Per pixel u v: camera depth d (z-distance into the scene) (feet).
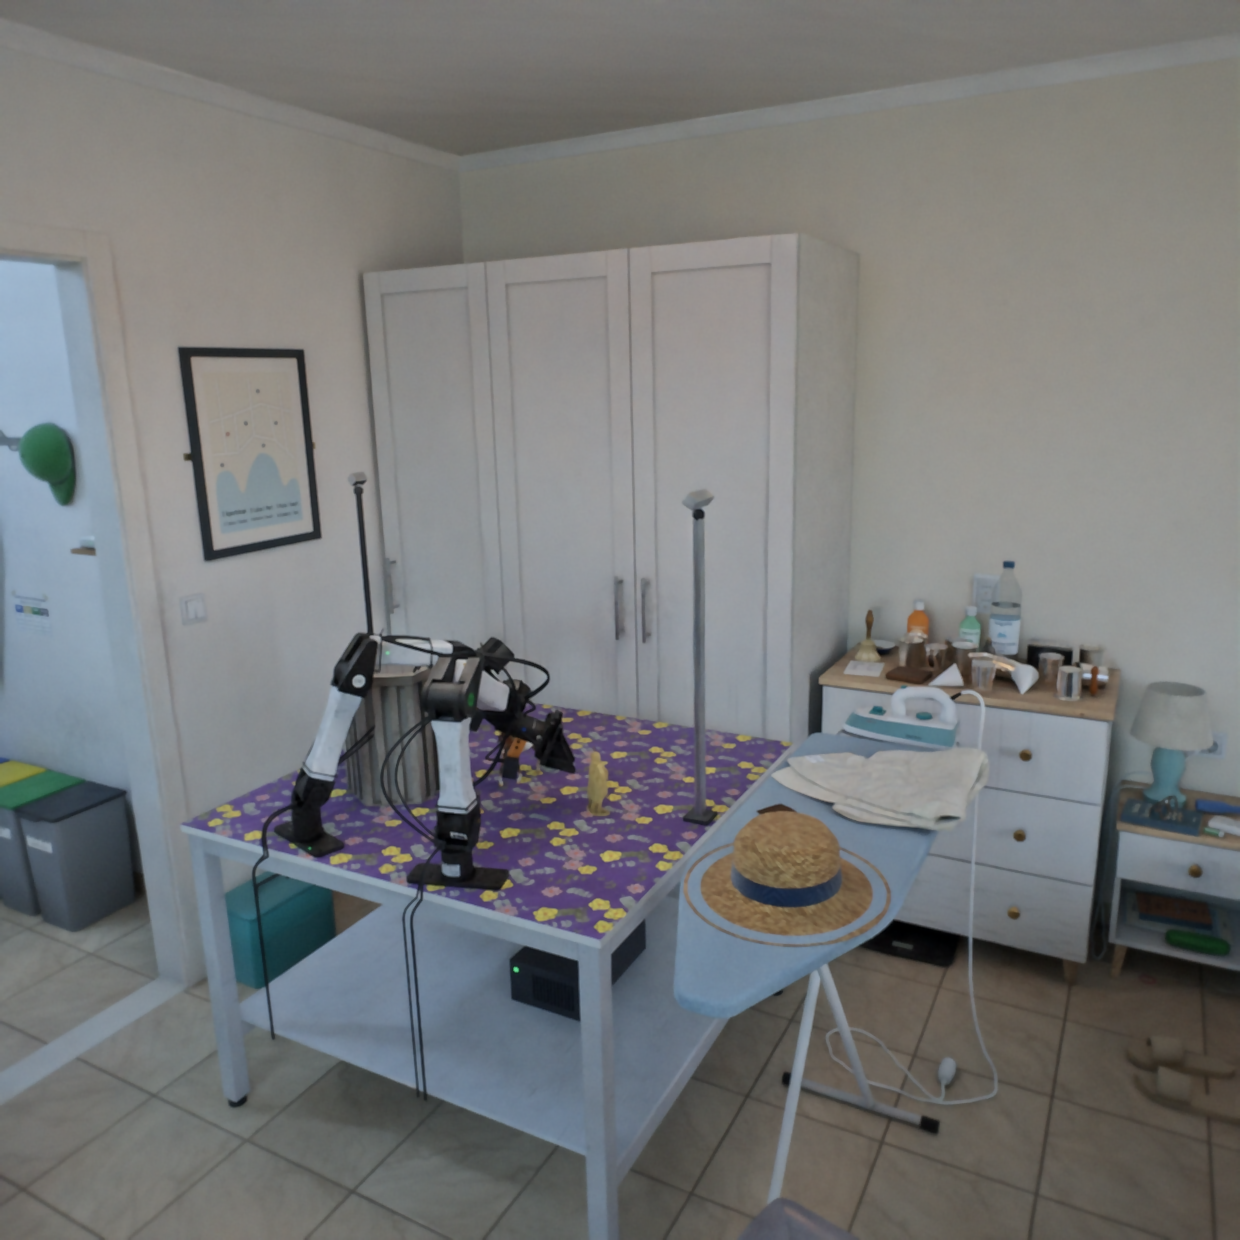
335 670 7.124
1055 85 8.968
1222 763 9.513
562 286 9.611
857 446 10.523
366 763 7.607
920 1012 8.996
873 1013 8.997
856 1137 7.539
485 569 10.768
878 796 6.569
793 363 8.670
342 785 8.112
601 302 9.450
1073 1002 9.087
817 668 10.104
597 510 9.967
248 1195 7.127
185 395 8.983
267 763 10.275
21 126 7.548
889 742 7.782
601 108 9.964
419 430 10.821
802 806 6.577
